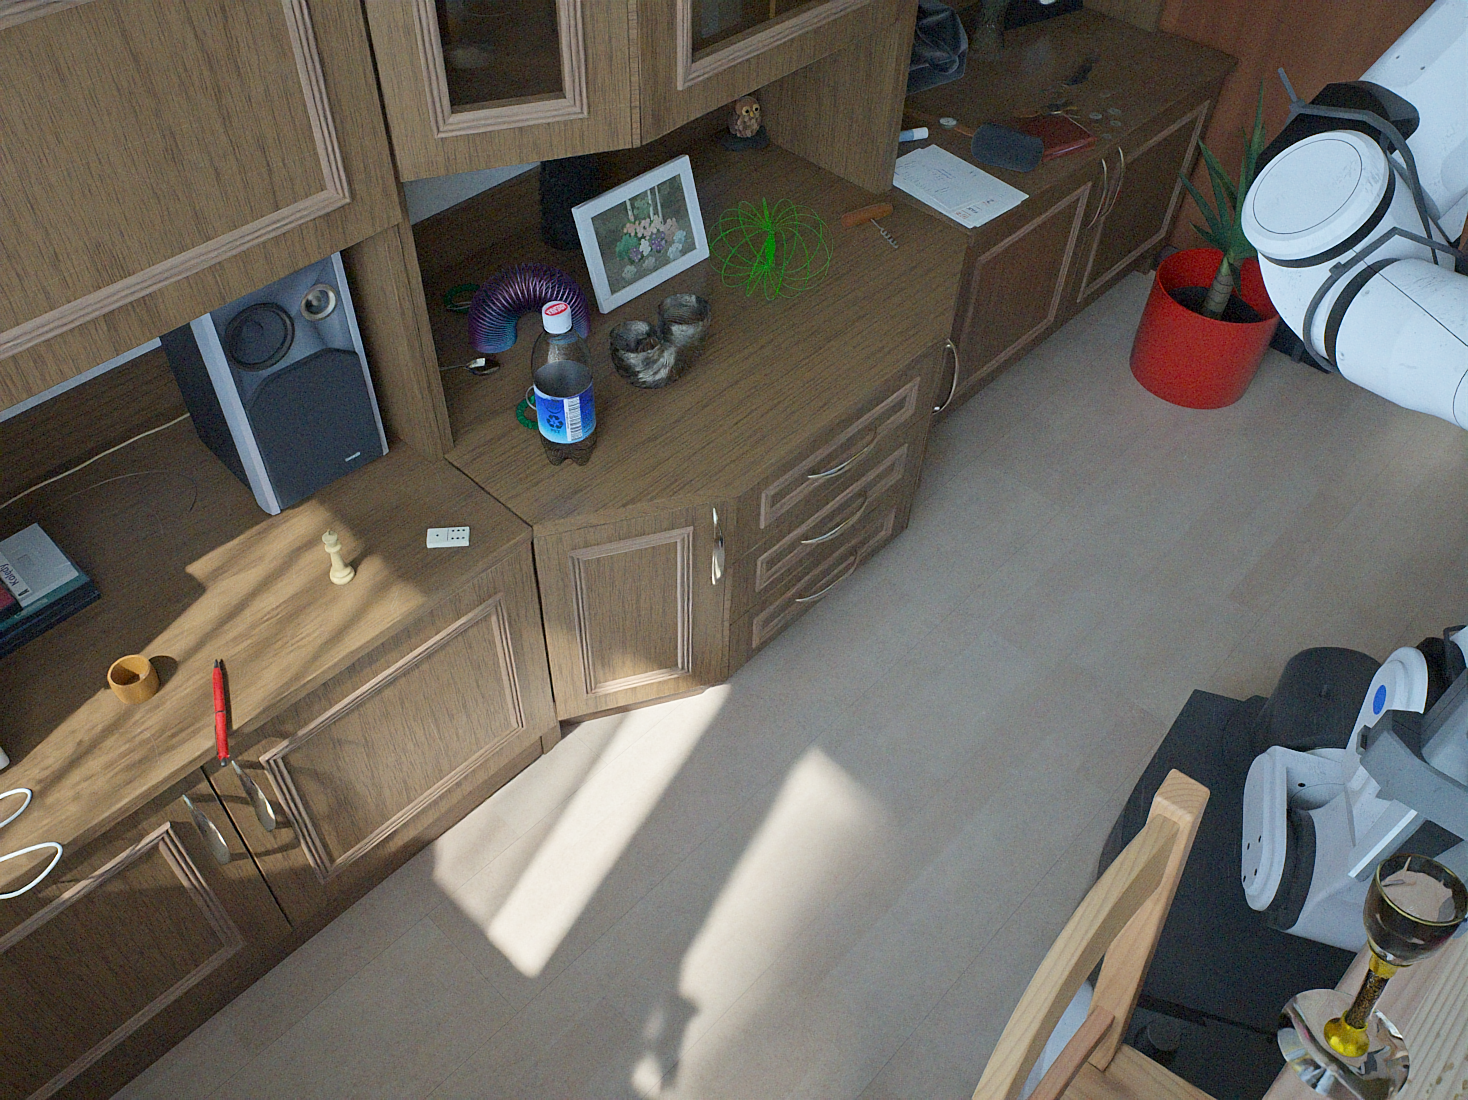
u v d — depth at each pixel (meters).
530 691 1.636
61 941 1.212
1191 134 2.377
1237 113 2.393
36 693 1.246
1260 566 2.105
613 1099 1.474
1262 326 2.236
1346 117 0.654
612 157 1.908
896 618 2.002
